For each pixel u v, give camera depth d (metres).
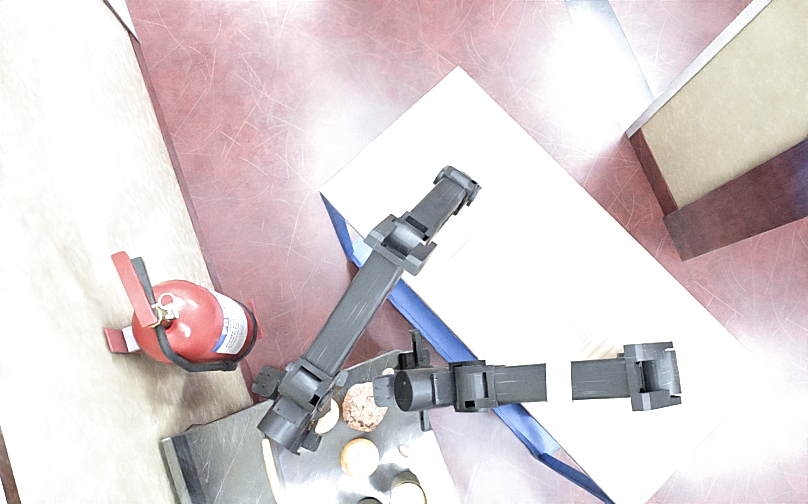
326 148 2.193
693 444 1.235
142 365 1.190
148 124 1.949
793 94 1.435
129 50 2.068
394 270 0.902
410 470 1.197
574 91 2.258
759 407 2.076
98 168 1.353
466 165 1.325
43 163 1.087
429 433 1.210
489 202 1.312
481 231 1.300
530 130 2.226
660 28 2.312
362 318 0.910
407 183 1.314
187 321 1.080
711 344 1.272
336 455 1.198
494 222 1.304
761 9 1.430
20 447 0.736
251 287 2.099
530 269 1.289
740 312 2.131
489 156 1.330
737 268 2.158
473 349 1.256
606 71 2.275
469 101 1.351
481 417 2.045
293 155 2.185
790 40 1.387
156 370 1.251
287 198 2.157
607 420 1.239
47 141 1.139
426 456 1.202
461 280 1.281
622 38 2.300
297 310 2.090
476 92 1.355
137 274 1.033
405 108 2.228
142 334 1.077
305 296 2.099
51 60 1.313
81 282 1.062
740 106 1.619
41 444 0.779
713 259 2.161
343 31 2.274
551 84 2.260
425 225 0.996
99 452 0.911
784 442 2.058
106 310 1.120
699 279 2.147
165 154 2.026
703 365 1.264
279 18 2.276
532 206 1.313
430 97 1.350
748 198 1.694
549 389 0.882
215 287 2.010
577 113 2.243
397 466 1.197
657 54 2.293
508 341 1.261
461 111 1.346
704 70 1.705
